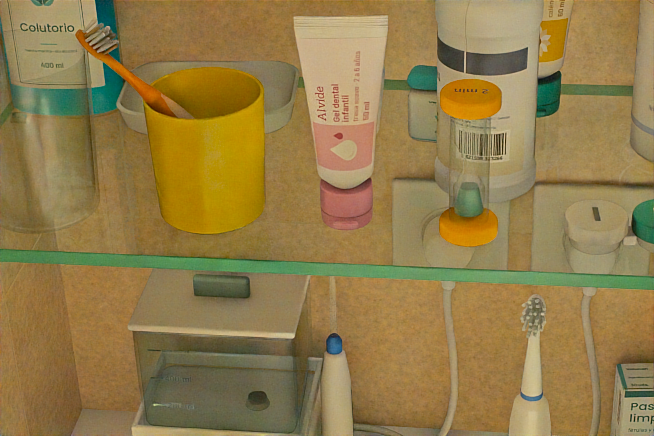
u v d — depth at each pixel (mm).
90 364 1158
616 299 1062
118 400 1173
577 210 801
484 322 1087
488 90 774
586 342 1055
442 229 810
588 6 949
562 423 1127
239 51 999
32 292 1048
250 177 817
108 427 1161
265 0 977
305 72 788
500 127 818
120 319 1131
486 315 1084
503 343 1095
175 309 1000
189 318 989
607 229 783
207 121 784
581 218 793
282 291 1015
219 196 811
